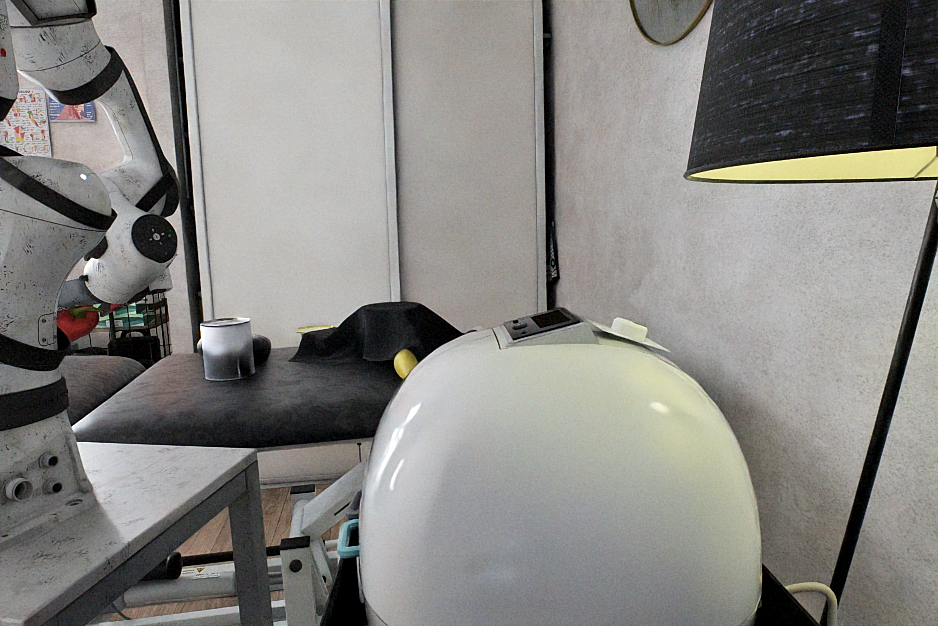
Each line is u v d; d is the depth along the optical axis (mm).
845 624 1037
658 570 359
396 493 398
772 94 375
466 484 373
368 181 2437
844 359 1016
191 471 789
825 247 1047
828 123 339
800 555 1149
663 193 1636
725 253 1357
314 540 1490
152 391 1233
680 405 408
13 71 632
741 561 385
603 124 2034
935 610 856
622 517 361
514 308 2643
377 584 406
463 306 2608
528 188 2579
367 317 1412
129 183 924
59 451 678
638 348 468
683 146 1515
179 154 2336
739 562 383
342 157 2409
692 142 493
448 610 366
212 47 2280
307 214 2419
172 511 680
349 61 2362
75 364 1452
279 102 2344
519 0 2464
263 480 2539
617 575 356
